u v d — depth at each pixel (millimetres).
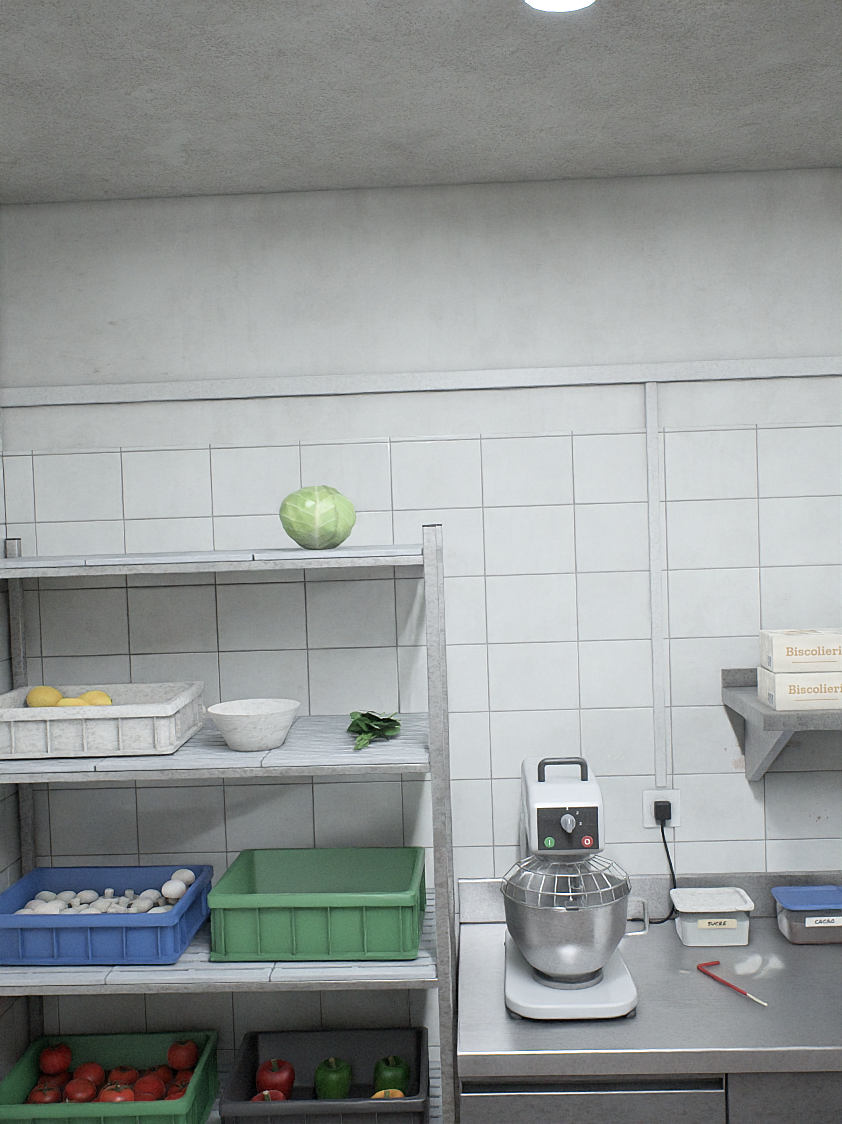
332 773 1960
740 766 2394
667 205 2352
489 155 2183
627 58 1743
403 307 2381
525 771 2114
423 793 2422
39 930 2058
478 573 2398
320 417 2397
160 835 2447
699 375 2346
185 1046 2280
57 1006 2473
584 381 2355
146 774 1973
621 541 2384
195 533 2417
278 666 2422
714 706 2392
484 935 2344
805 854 2397
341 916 2032
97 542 2426
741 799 2397
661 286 2359
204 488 2413
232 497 2411
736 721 2391
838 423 2357
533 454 2384
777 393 2359
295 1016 2453
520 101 1907
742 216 2347
